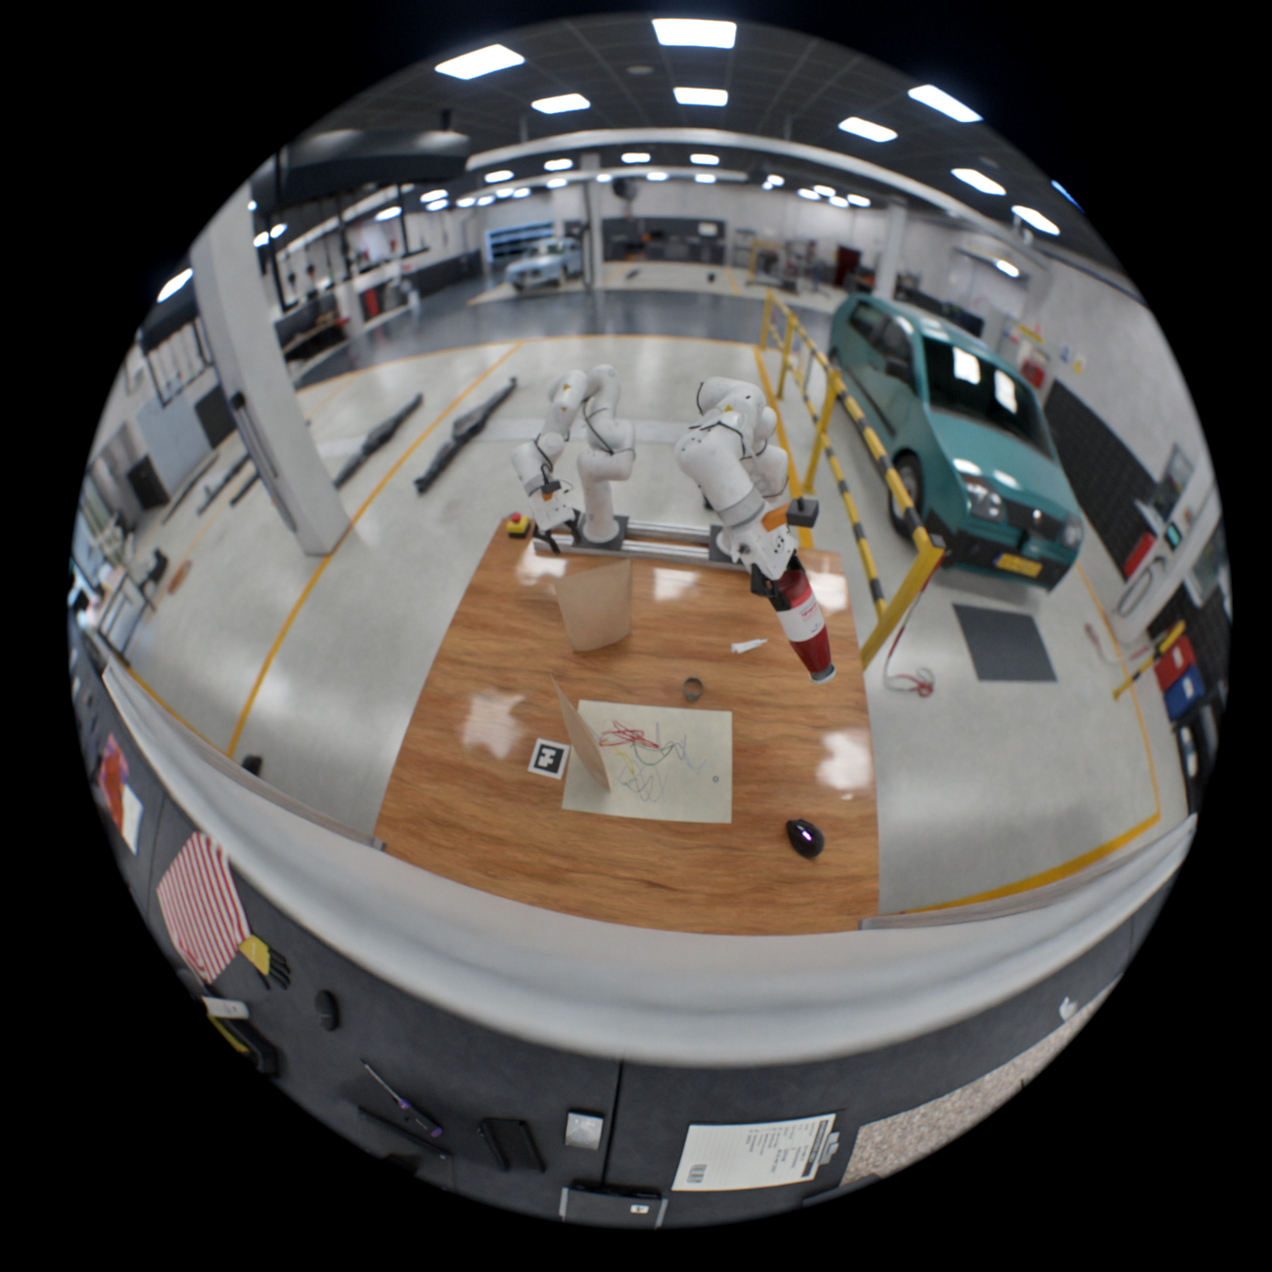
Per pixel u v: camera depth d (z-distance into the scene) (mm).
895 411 2691
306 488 2278
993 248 3812
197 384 3913
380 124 1330
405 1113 295
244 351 1293
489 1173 227
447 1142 268
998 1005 401
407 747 1023
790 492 3046
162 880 400
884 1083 365
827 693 1142
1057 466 2103
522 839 901
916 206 5325
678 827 930
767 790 981
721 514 629
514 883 834
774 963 334
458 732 1061
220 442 5253
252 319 1235
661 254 12495
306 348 8153
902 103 1032
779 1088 409
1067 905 105
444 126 1867
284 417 1871
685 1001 115
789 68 1113
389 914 127
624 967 138
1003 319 3317
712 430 587
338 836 643
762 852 887
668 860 882
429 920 128
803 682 1165
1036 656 2128
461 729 1067
